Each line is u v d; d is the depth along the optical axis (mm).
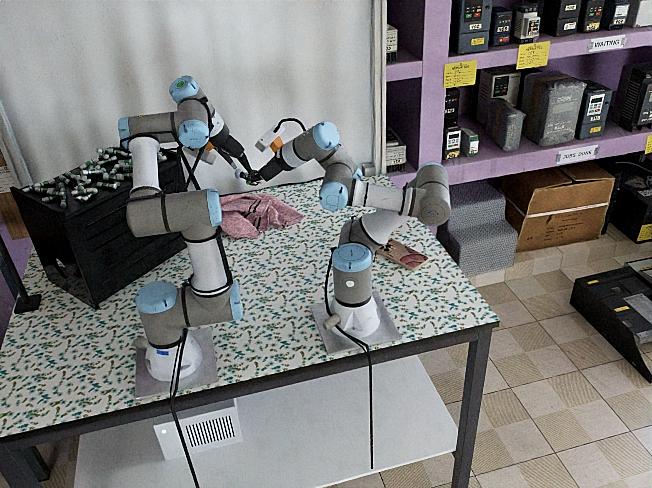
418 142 2212
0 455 1206
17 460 1241
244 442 1780
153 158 1134
